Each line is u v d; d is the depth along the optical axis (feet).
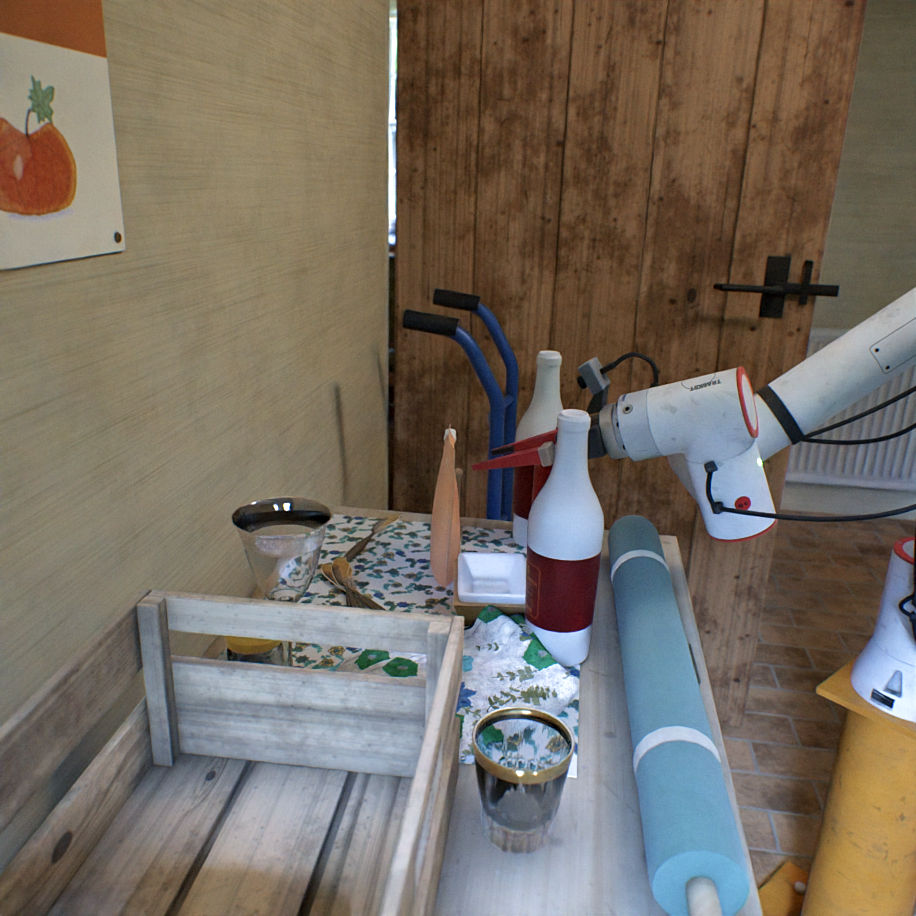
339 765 2.422
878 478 10.409
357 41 4.685
